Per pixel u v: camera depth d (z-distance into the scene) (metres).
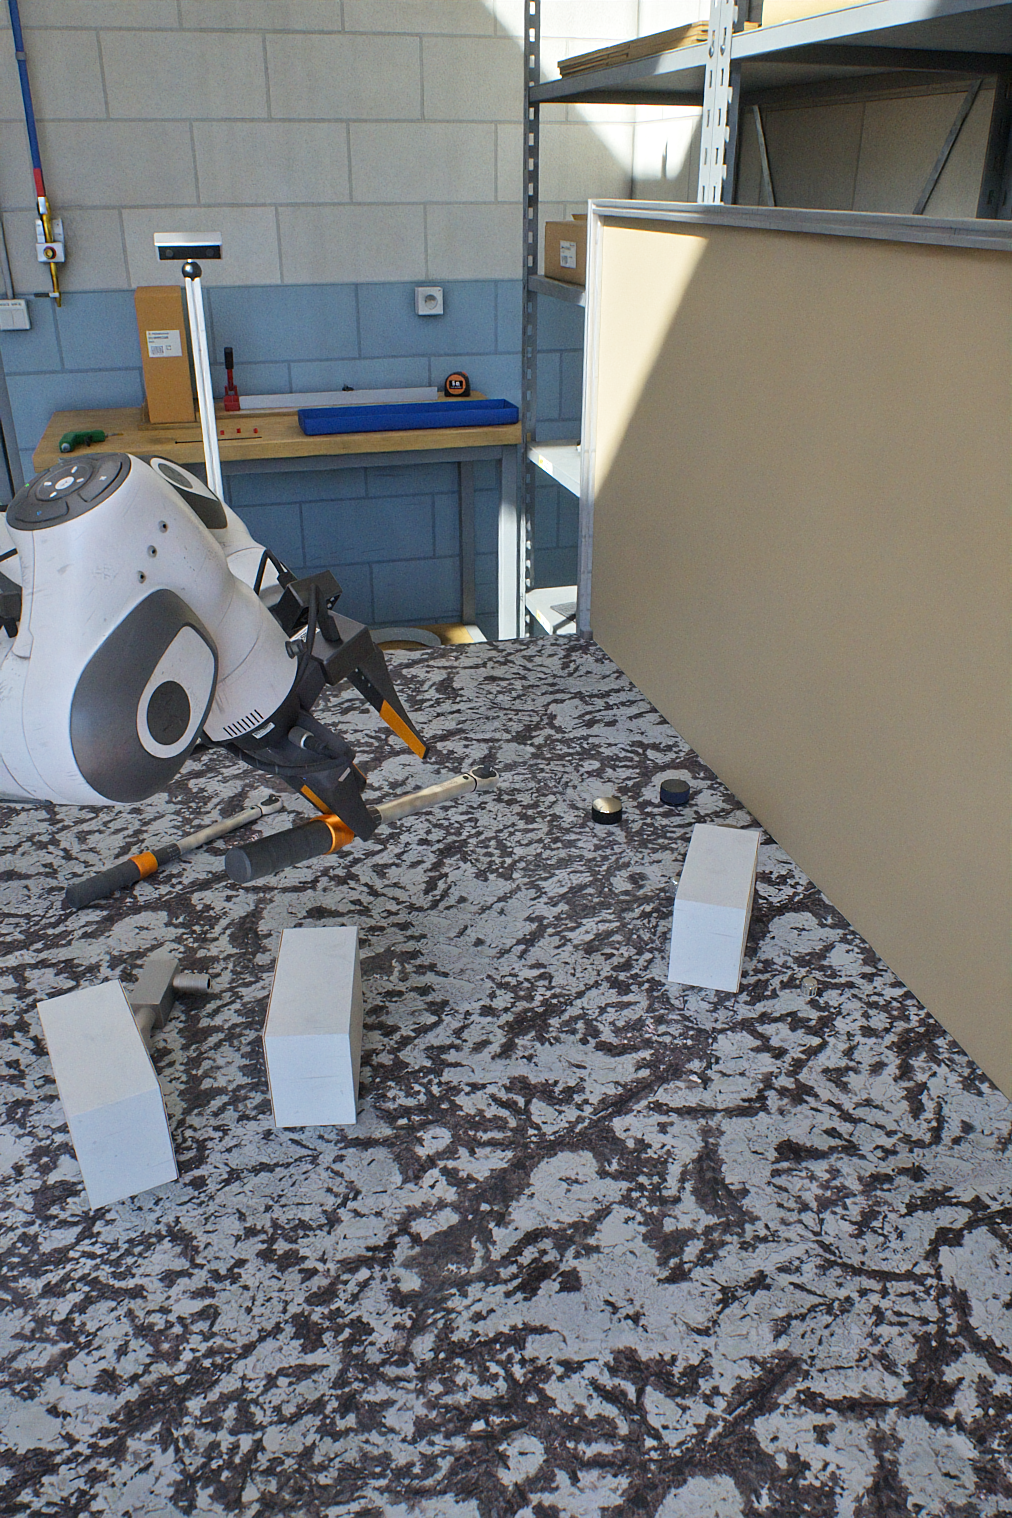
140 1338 0.783
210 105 2.818
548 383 3.360
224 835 1.390
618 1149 0.941
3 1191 0.898
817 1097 0.994
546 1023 1.083
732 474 1.377
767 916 1.239
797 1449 0.714
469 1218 0.878
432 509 3.439
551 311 3.268
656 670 1.702
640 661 1.764
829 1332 0.788
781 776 1.345
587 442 1.839
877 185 2.067
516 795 1.481
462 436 2.770
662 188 2.978
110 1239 0.858
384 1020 1.086
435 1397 0.746
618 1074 1.021
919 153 1.938
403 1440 0.720
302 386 3.181
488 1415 0.735
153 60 2.743
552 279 2.455
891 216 0.971
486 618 3.646
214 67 2.783
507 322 3.250
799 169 2.317
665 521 1.600
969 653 0.973
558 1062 1.035
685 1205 0.889
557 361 3.337
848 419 1.113
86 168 2.808
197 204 2.910
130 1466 0.703
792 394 1.213
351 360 3.184
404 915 1.241
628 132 3.104
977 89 1.769
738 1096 0.996
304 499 3.324
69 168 2.798
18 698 0.540
